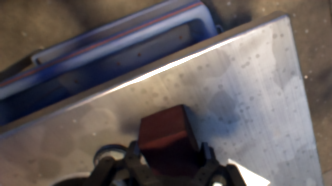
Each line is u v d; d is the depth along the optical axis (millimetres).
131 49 824
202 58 262
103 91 249
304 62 1340
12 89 563
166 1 857
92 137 265
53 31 936
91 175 183
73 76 807
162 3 855
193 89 275
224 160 335
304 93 324
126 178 215
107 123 263
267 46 278
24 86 568
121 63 834
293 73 305
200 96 282
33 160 257
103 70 827
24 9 878
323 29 1283
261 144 342
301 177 400
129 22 868
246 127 321
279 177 384
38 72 567
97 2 938
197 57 260
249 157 346
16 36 907
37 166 261
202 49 260
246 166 352
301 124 347
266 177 375
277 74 299
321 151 1710
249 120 317
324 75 1420
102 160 203
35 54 810
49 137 251
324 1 1215
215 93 285
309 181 411
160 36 833
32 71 602
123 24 865
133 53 832
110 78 845
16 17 881
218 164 239
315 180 415
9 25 885
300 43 1281
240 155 339
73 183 265
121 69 843
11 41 909
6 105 598
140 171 194
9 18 876
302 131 354
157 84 261
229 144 325
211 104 290
